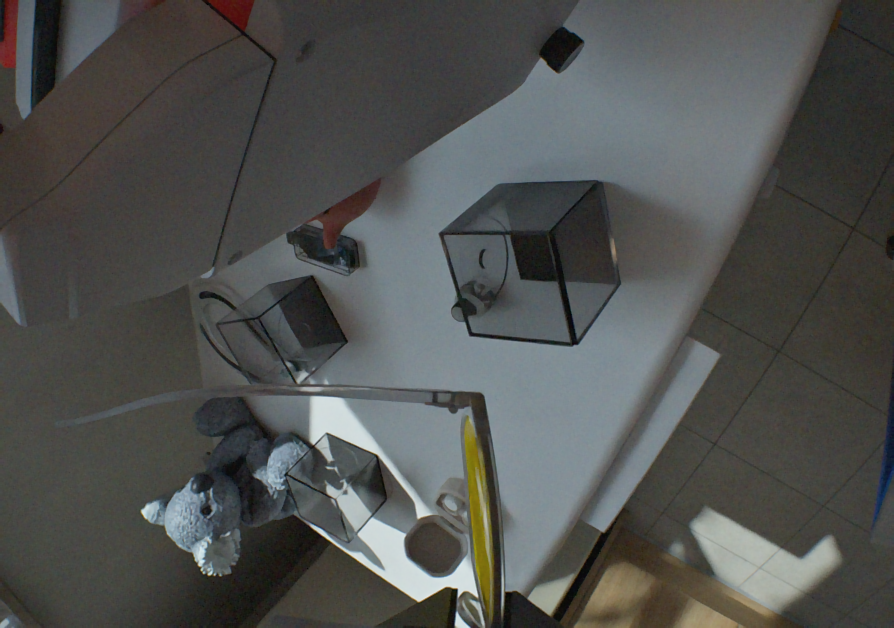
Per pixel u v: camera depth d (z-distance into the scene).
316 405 0.777
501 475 0.653
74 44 0.165
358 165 0.217
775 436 1.453
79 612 1.182
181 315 1.086
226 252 0.189
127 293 0.159
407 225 0.543
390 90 0.190
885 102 0.957
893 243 1.036
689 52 0.349
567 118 0.415
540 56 0.292
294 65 0.140
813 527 1.516
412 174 0.512
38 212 0.116
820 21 0.297
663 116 0.379
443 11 0.174
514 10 0.217
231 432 0.870
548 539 0.668
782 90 0.330
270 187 0.179
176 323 1.084
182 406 1.210
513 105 0.432
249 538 1.768
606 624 1.609
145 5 0.154
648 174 0.405
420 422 0.679
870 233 1.094
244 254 0.200
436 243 0.536
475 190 0.487
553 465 0.602
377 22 0.153
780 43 0.316
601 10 0.364
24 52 0.185
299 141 0.171
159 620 1.513
